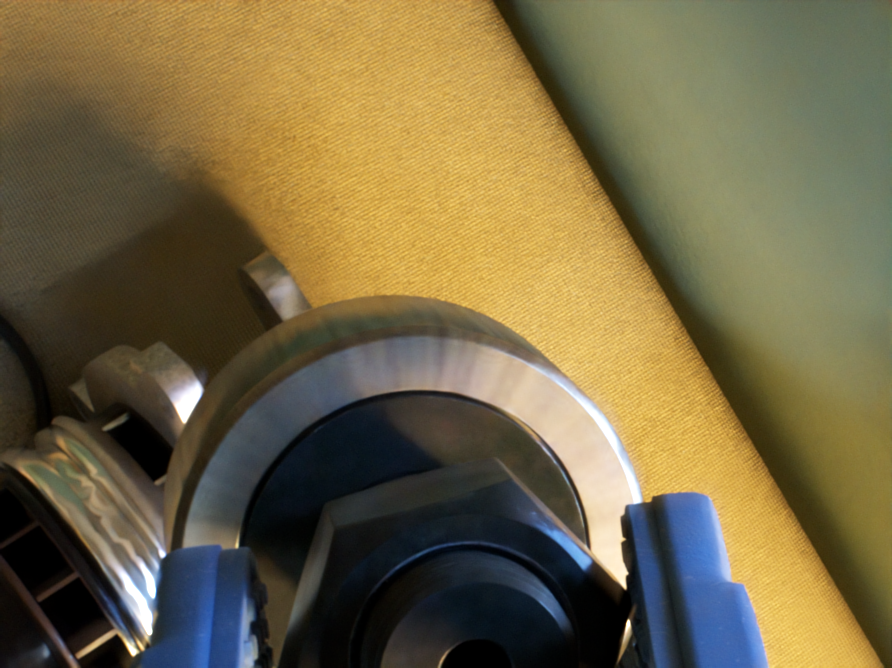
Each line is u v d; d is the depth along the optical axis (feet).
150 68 2.005
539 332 2.102
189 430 1.076
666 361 2.141
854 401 2.020
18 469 1.729
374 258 2.056
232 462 1.017
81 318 1.963
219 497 1.019
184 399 1.656
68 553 1.681
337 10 2.068
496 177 2.103
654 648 0.866
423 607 0.880
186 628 0.889
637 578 0.908
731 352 2.171
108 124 1.988
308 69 2.053
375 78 2.074
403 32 2.087
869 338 1.939
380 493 0.935
